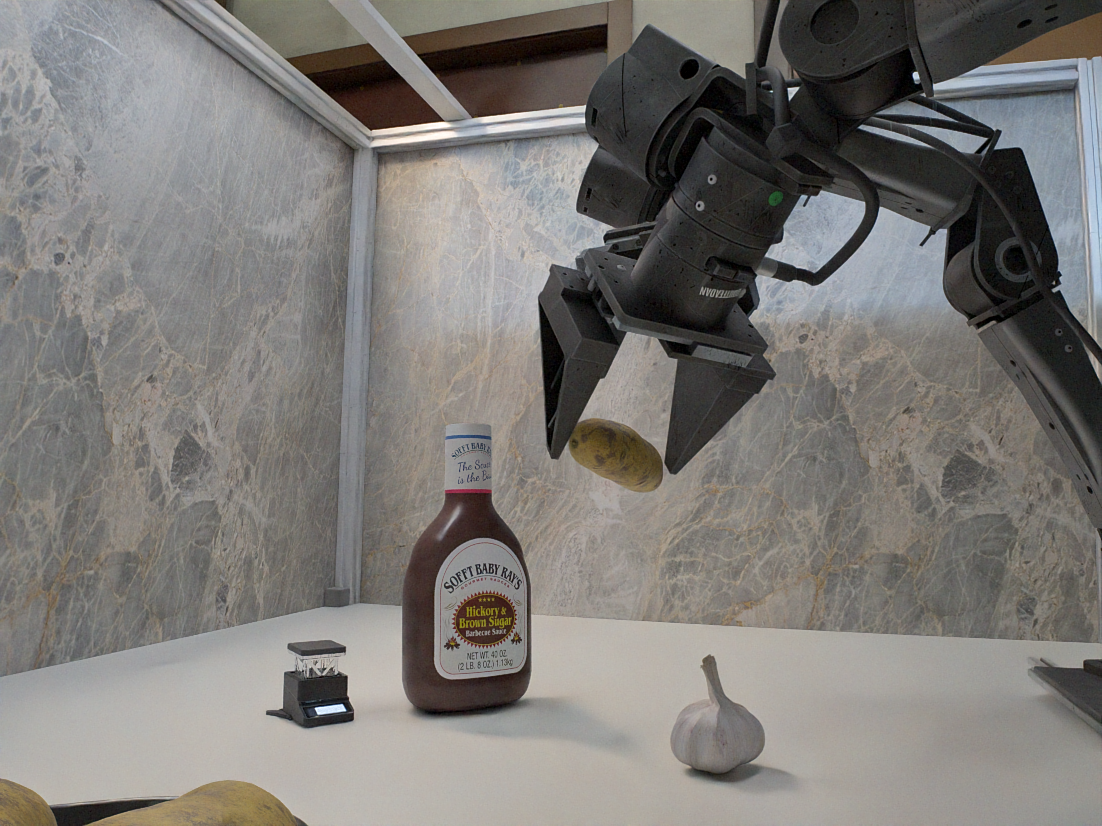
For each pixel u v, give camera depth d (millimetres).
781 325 1183
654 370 1228
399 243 1365
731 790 509
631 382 1236
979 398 1101
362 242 1351
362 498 1335
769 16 464
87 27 844
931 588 1096
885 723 664
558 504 1249
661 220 465
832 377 1157
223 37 1024
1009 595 1068
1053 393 656
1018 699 742
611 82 469
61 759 529
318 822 446
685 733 537
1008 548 1074
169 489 963
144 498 925
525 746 594
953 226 727
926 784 519
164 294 957
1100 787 509
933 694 763
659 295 467
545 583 1243
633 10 1851
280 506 1173
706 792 505
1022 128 1116
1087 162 1062
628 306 457
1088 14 384
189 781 501
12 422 764
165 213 958
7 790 184
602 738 617
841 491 1139
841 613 1124
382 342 1357
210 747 569
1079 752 582
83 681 743
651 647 991
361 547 1330
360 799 482
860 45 399
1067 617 1047
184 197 989
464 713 679
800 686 794
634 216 698
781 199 431
